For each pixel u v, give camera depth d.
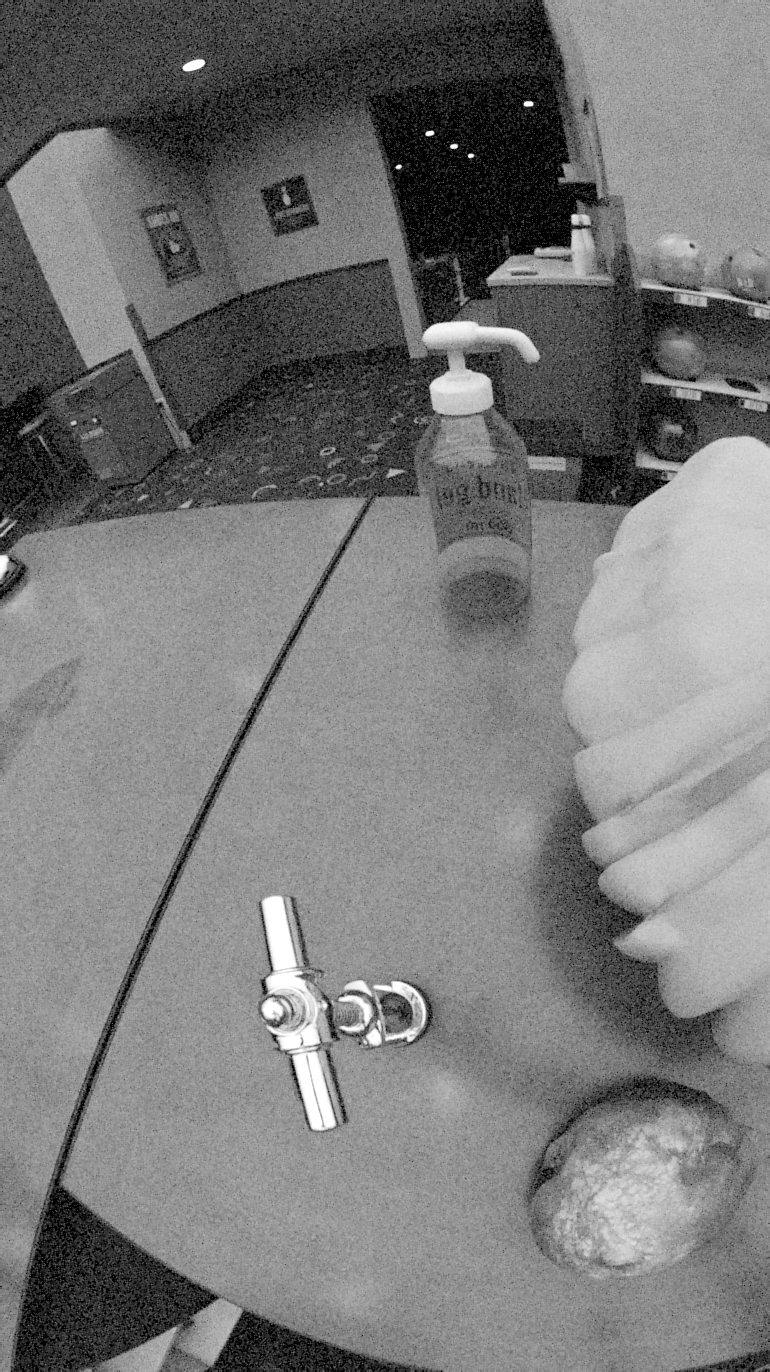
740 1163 0.086
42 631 0.501
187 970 0.237
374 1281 0.109
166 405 3.076
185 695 0.373
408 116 3.594
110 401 2.694
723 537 0.123
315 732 0.323
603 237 1.407
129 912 0.266
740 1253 0.064
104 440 2.841
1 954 0.256
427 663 0.338
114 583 0.517
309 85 1.661
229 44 0.972
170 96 1.445
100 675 0.417
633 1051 0.166
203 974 0.235
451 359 0.236
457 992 0.207
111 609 0.483
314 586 0.418
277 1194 0.149
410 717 0.313
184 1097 0.189
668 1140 0.103
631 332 1.258
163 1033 0.214
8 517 3.004
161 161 2.024
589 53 0.492
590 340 1.506
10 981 0.242
